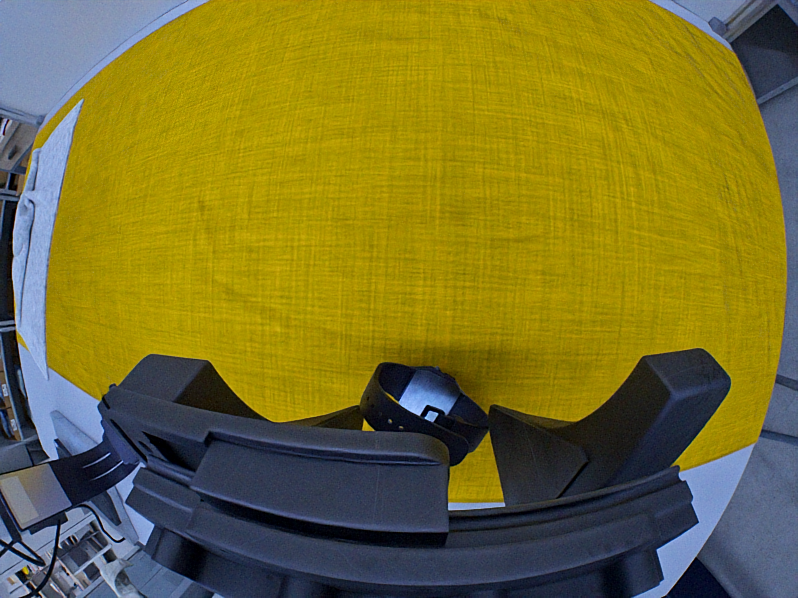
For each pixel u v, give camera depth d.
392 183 0.172
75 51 0.155
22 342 0.277
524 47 0.153
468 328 0.173
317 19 0.169
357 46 0.167
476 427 0.135
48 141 0.230
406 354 0.178
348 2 0.165
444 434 0.117
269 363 0.189
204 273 0.192
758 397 0.138
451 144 0.166
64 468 0.142
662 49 0.131
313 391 0.187
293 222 0.181
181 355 0.200
